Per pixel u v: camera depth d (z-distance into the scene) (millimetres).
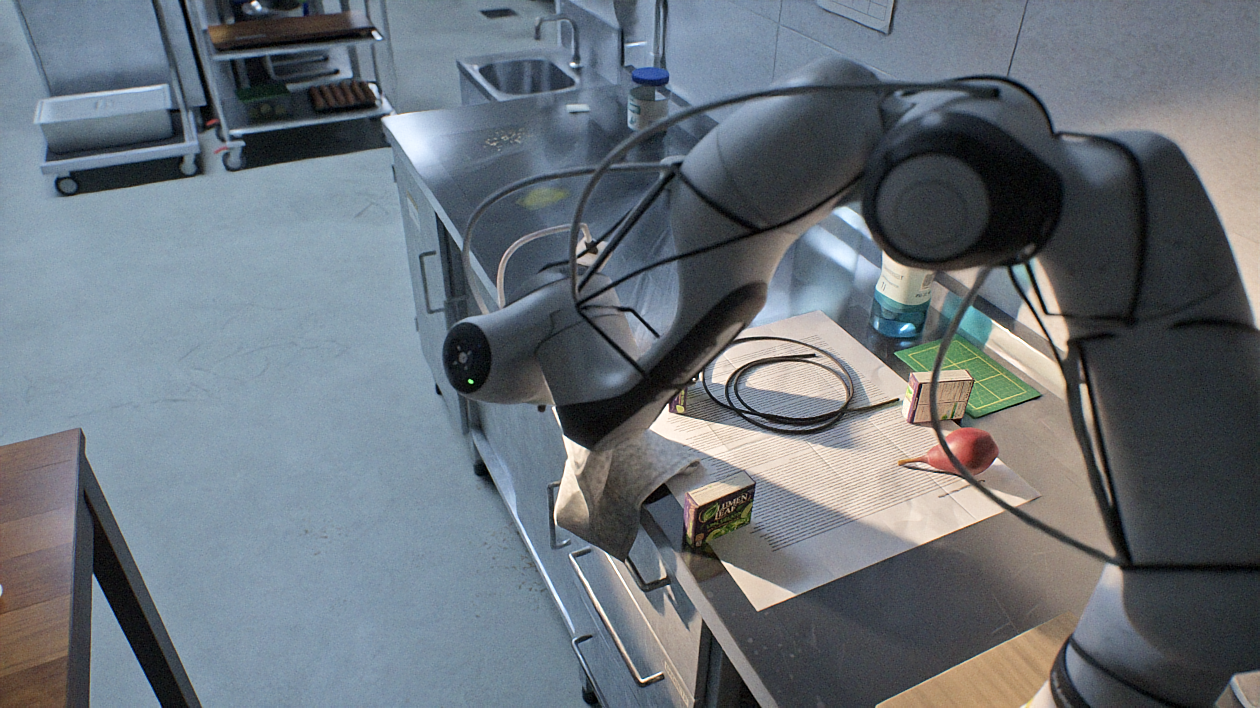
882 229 570
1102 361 593
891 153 550
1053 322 1344
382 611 2050
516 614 2049
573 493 1185
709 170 673
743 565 1045
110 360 2838
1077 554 1068
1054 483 1170
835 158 624
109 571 1454
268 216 3685
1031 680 913
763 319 1486
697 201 685
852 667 934
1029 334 1374
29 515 1242
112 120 3766
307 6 5346
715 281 702
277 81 4478
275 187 3917
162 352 2878
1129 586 591
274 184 3942
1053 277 598
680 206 702
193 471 2423
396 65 5353
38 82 5000
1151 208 540
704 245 693
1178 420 572
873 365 1380
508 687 1893
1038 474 1183
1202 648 559
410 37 5840
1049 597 1014
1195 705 684
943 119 543
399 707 1850
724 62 2016
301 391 2722
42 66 3953
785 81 642
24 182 3918
